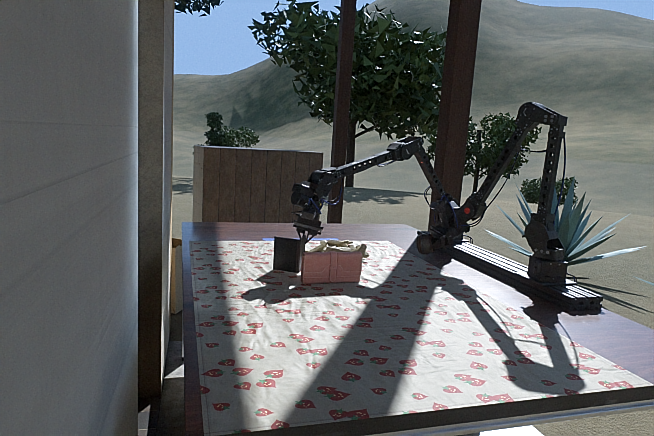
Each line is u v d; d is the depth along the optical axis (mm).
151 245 2069
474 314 1367
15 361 397
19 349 405
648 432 2158
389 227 2676
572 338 1239
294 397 873
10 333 385
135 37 1090
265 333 1144
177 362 2518
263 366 981
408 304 1415
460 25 2691
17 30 387
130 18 1006
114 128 842
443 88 2835
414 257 2004
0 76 355
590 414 989
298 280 1581
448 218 1861
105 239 779
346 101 5020
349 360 1033
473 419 893
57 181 506
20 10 392
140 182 2015
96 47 682
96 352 725
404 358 1059
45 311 474
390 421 841
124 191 972
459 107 2772
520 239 6633
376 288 1549
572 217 4491
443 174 2819
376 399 884
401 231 2578
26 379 424
